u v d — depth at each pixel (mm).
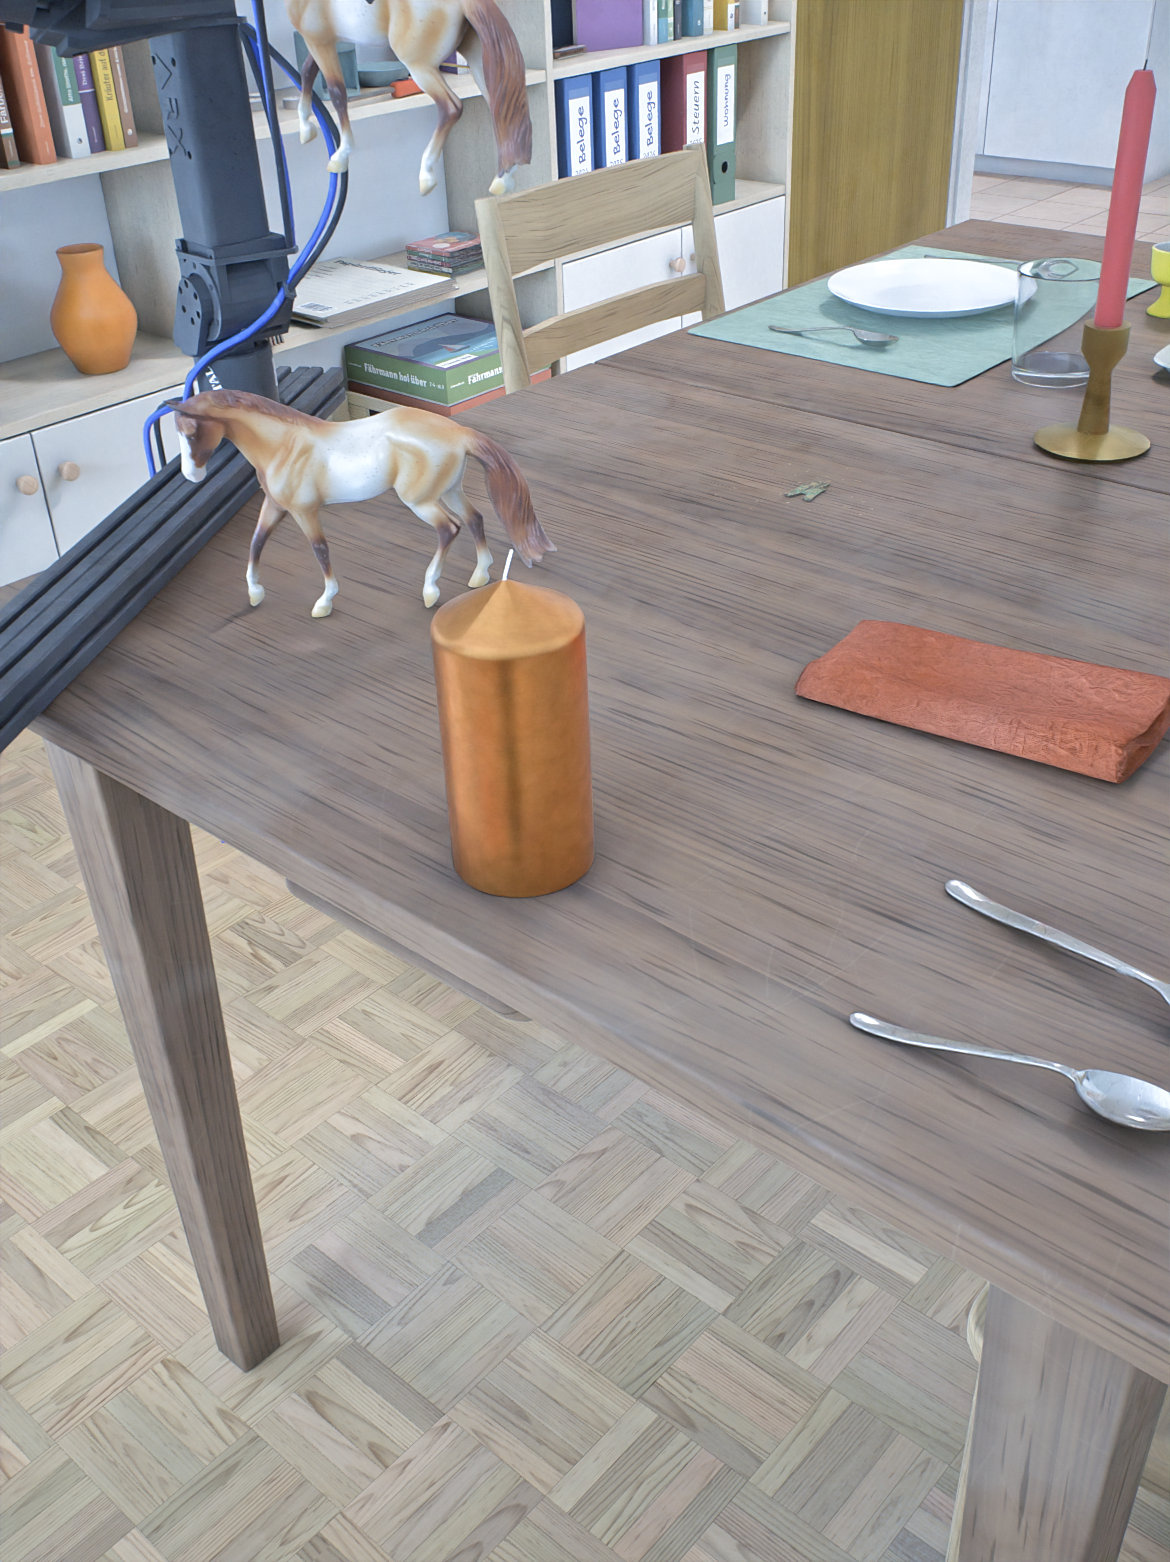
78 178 2600
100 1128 1673
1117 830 764
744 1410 1348
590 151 3066
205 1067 1215
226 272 1124
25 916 2008
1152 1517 1250
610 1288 1465
